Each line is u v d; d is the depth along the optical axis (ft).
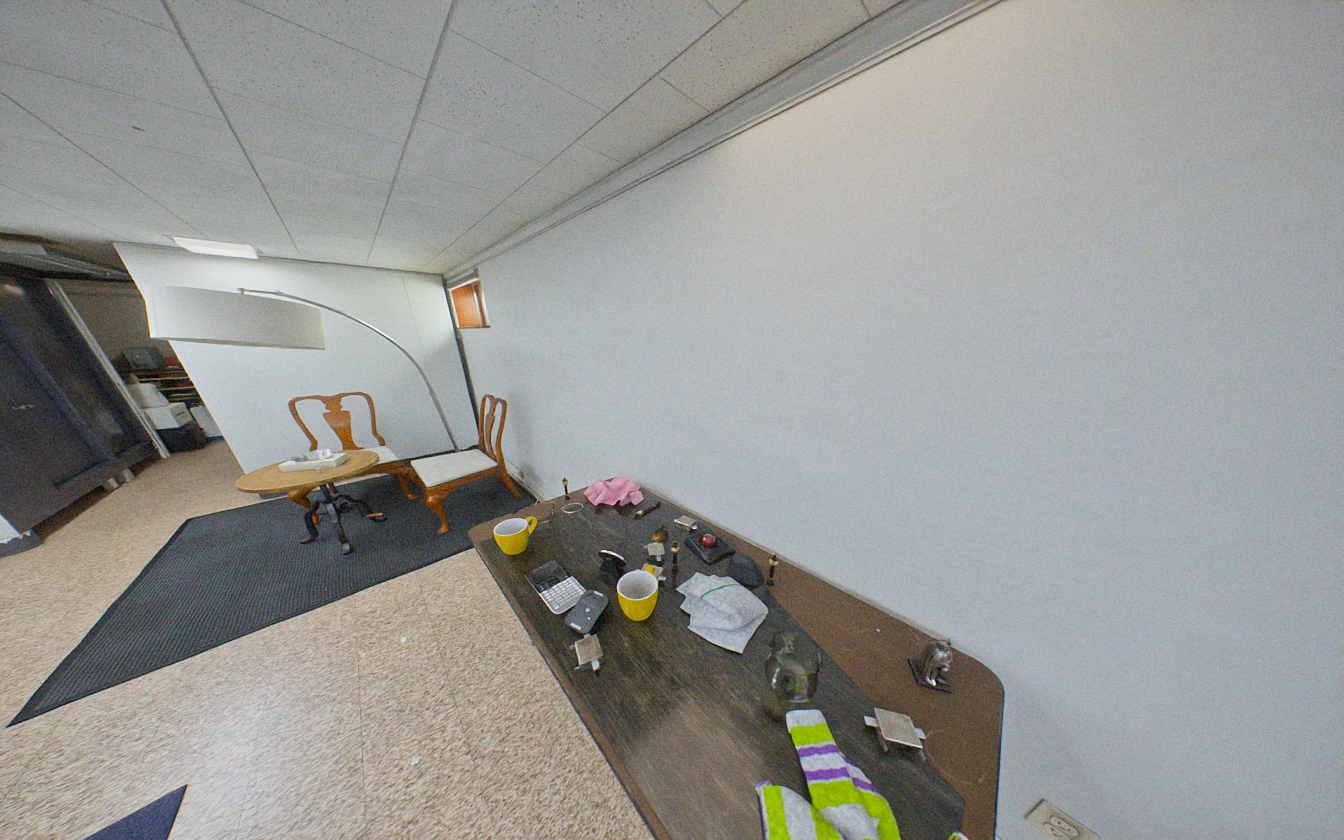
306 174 3.304
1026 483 1.808
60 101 2.268
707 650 2.132
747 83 2.101
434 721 3.346
